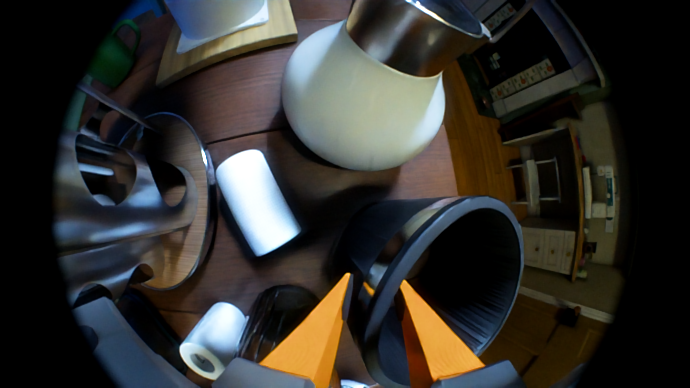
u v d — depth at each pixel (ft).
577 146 1.788
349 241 0.428
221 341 0.324
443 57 0.189
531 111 2.921
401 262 0.216
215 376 0.257
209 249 0.491
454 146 3.635
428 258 0.651
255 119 0.526
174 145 0.396
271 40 0.493
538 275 2.967
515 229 0.277
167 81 0.404
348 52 0.242
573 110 1.819
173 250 0.394
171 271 0.388
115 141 0.361
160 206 0.258
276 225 0.409
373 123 0.319
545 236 2.936
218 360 0.265
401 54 0.201
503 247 0.332
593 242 1.653
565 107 1.846
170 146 0.392
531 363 1.036
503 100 3.638
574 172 2.387
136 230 0.194
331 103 0.307
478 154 3.825
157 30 0.354
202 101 0.479
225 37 0.435
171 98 0.442
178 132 0.397
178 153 0.400
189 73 0.446
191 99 0.467
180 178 0.404
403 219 0.297
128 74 0.340
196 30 0.338
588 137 1.699
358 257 0.331
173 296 0.443
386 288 0.212
